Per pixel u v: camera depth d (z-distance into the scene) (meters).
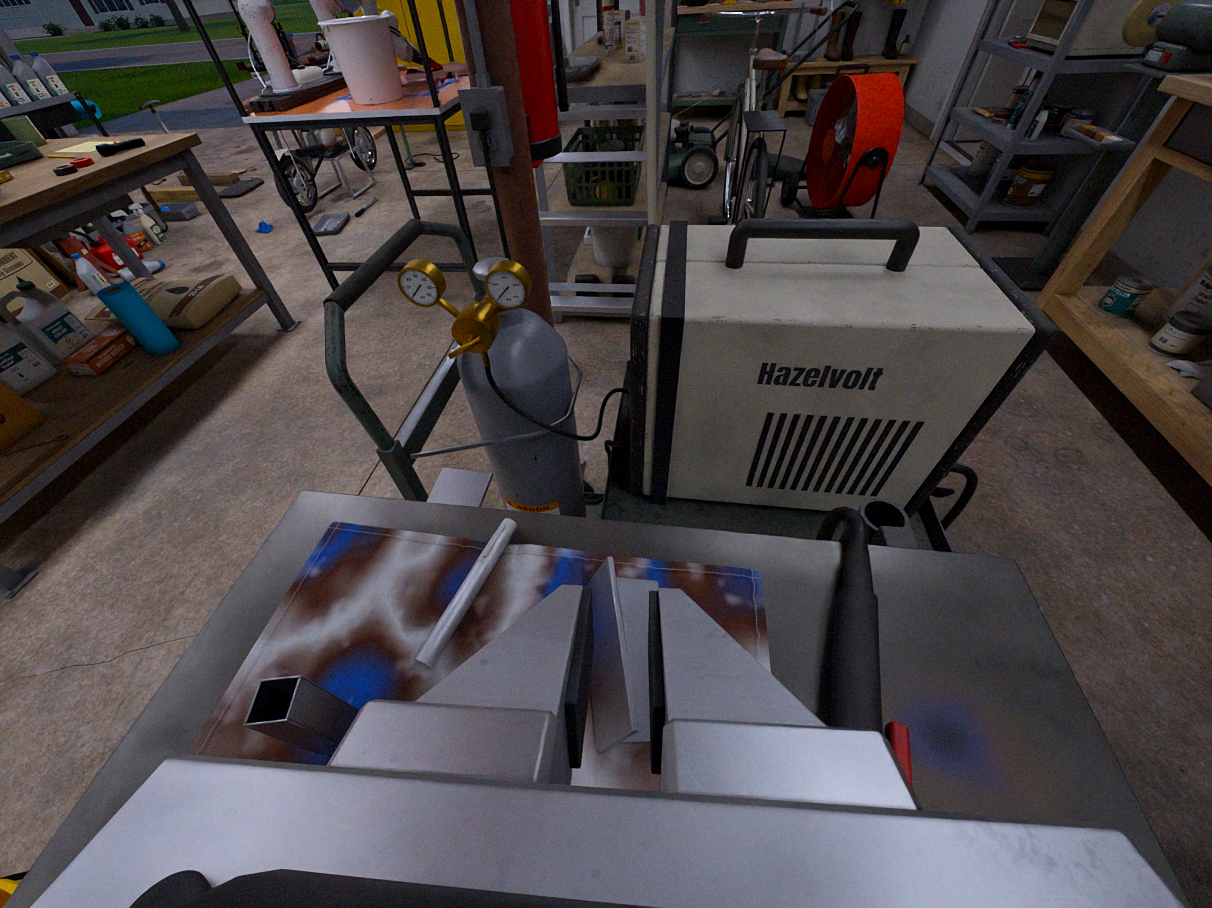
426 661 0.351
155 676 1.212
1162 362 1.541
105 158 1.617
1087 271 1.786
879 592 0.384
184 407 1.996
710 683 0.073
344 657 0.371
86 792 0.317
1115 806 0.282
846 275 0.544
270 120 1.919
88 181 1.494
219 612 0.405
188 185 4.306
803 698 0.333
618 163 1.972
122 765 0.328
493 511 0.464
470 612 0.391
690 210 3.186
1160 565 1.264
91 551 1.500
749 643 0.361
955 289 0.510
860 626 0.336
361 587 0.413
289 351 2.253
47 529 1.574
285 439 1.819
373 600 0.404
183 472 1.725
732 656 0.079
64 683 1.212
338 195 3.848
